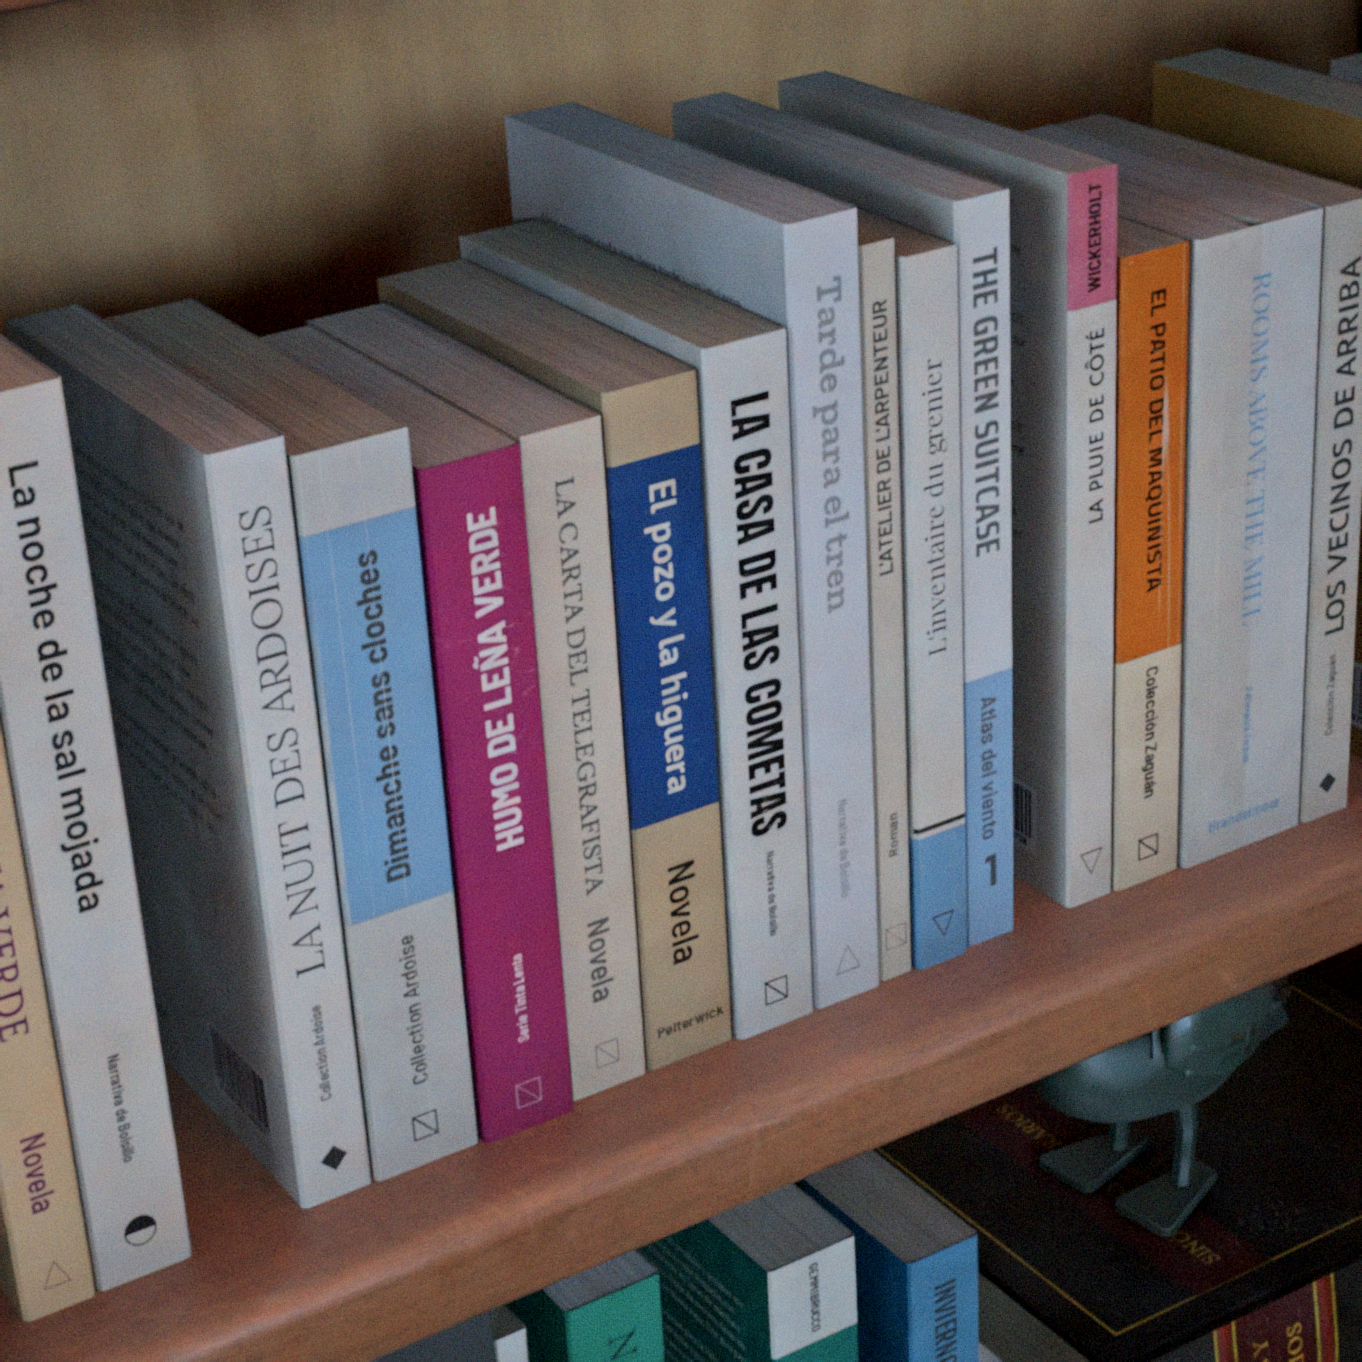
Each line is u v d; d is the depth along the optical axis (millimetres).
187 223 1002
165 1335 680
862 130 814
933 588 762
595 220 777
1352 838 859
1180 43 1210
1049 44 1173
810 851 771
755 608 733
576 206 783
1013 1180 1257
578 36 1058
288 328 1035
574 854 731
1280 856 852
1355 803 878
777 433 718
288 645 665
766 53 1103
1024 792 835
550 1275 730
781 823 761
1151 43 1201
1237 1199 1237
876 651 761
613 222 769
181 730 701
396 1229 712
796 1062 768
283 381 694
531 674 701
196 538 657
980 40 1155
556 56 1056
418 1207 720
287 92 1005
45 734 639
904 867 792
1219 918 825
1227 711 836
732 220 719
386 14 1015
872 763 775
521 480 681
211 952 728
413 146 1038
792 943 778
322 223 1029
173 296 1008
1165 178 823
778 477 723
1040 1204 1241
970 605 773
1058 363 767
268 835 679
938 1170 1267
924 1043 777
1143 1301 1179
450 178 1050
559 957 734
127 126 978
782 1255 1024
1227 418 797
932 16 1138
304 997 700
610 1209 734
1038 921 826
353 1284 700
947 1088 784
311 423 668
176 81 982
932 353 735
